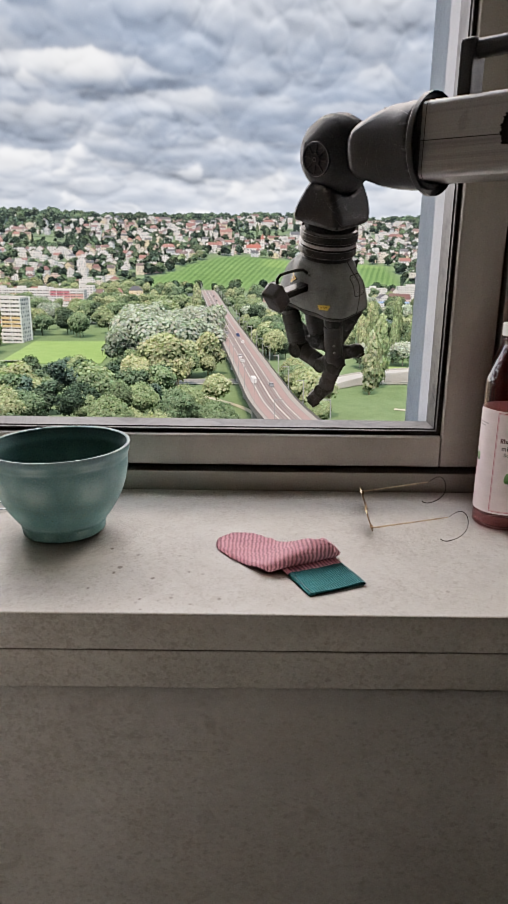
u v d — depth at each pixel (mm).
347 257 680
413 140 560
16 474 710
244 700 671
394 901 743
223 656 635
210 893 740
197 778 697
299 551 707
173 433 930
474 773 696
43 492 713
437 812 710
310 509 879
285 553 707
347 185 636
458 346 895
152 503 893
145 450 934
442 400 923
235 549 748
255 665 637
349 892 739
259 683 643
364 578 694
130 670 639
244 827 715
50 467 703
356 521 842
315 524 831
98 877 733
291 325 739
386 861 728
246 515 856
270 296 656
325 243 667
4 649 633
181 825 714
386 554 750
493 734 683
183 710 674
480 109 521
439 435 937
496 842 721
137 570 705
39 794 703
